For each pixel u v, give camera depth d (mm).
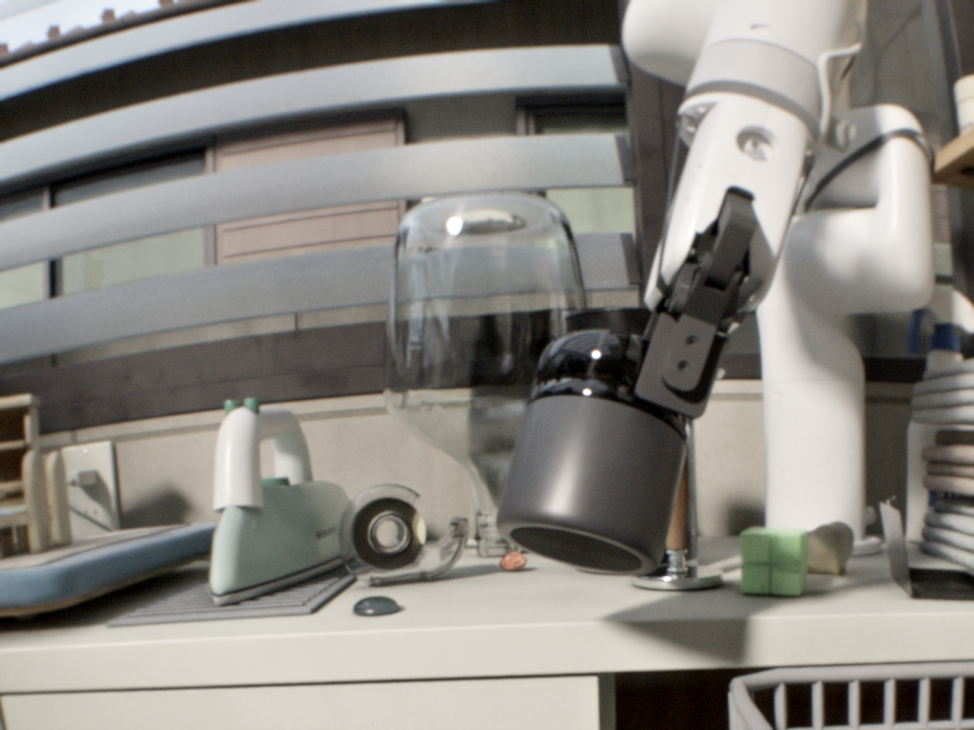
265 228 3263
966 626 477
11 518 617
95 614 612
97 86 3155
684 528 583
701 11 405
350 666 496
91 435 913
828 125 361
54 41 2529
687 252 350
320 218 3255
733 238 318
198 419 907
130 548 631
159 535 728
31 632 554
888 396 876
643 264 852
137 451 917
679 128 380
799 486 733
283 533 640
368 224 3254
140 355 889
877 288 653
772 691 951
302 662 496
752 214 324
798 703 953
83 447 909
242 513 600
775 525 763
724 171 341
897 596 530
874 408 880
